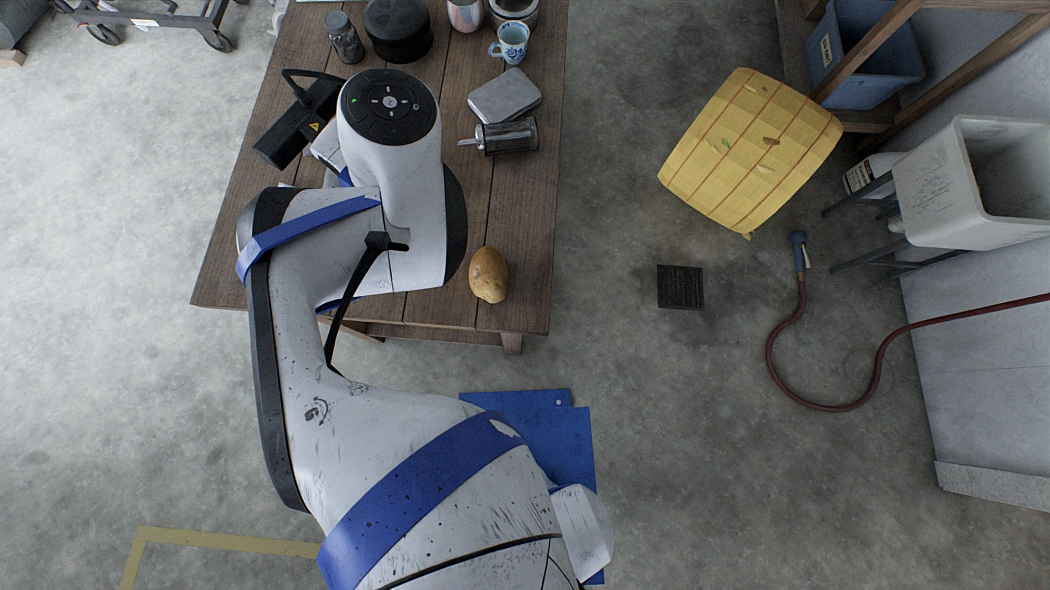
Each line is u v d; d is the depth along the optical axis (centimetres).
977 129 125.3
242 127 195.6
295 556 141.9
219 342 164.7
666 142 190.5
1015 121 121.4
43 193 186.0
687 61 204.5
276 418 20.5
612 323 165.2
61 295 171.4
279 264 27.6
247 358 162.6
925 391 154.9
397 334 142.7
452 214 33.2
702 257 173.3
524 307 79.5
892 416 153.5
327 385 21.5
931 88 154.0
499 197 86.7
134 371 161.6
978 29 146.3
